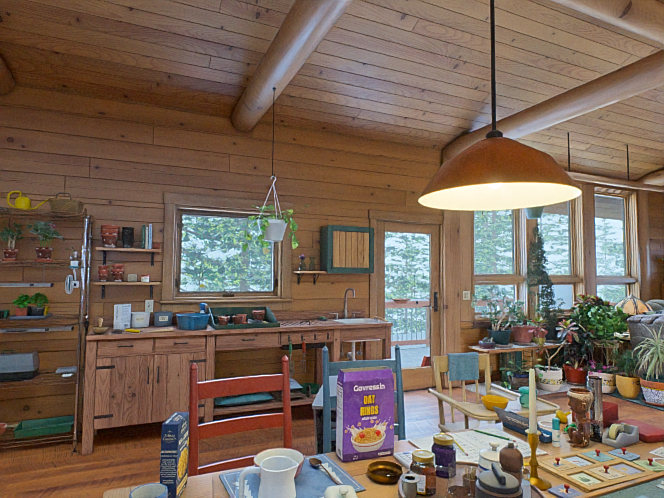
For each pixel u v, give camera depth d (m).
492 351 5.168
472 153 1.126
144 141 4.065
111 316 3.878
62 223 3.760
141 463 3.109
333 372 2.086
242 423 1.728
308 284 4.664
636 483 1.255
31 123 3.705
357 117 4.706
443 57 4.119
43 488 2.735
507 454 1.021
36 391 3.621
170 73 3.822
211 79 3.947
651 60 3.243
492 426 1.766
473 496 1.124
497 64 4.305
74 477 2.886
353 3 3.471
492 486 0.773
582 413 1.568
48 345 3.672
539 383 5.180
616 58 4.477
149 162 4.074
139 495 1.046
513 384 5.087
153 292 4.030
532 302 5.840
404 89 4.427
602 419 1.613
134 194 4.007
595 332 5.494
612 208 8.009
